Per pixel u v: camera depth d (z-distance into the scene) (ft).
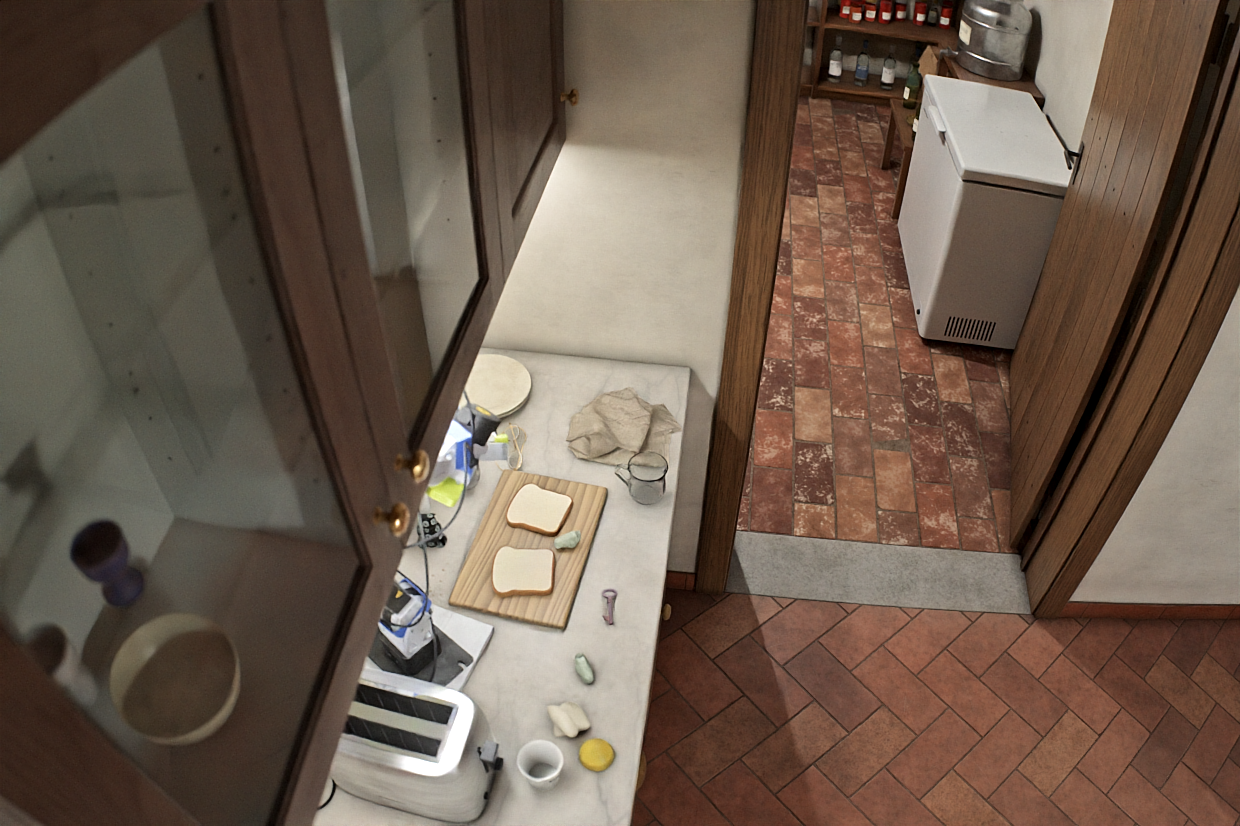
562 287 6.453
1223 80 4.987
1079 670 7.981
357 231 2.480
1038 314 10.087
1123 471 6.858
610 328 6.661
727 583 8.892
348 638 2.697
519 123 4.283
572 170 5.764
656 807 7.152
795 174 14.942
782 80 5.061
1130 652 8.080
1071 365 8.145
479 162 3.658
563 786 4.402
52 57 1.089
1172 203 7.924
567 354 6.898
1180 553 7.584
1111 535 7.519
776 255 6.009
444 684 4.752
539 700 4.779
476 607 5.165
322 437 2.439
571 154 5.680
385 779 3.919
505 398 6.450
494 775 4.371
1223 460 6.652
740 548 9.214
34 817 1.145
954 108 10.940
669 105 5.343
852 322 11.988
